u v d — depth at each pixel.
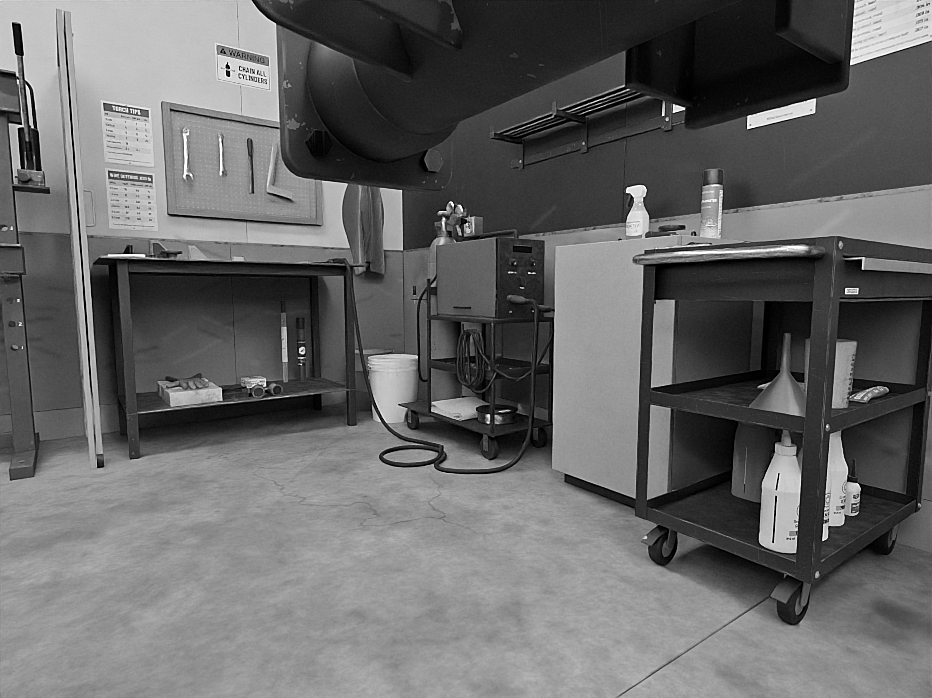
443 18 0.220
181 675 1.058
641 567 1.473
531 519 1.785
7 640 1.166
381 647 1.141
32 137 2.344
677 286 1.387
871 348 1.631
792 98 0.214
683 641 1.160
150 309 2.962
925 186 1.505
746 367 1.909
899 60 1.535
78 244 2.203
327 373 3.580
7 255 2.283
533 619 1.239
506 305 2.371
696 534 1.353
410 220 3.720
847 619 1.238
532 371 2.263
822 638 1.170
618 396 1.824
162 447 2.621
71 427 2.802
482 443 2.447
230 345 3.216
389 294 3.794
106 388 2.876
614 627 1.209
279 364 3.393
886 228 1.583
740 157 1.907
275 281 3.335
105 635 1.182
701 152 2.020
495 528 1.717
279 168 3.269
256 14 3.144
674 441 1.691
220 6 3.033
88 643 1.155
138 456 2.442
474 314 2.476
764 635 1.180
